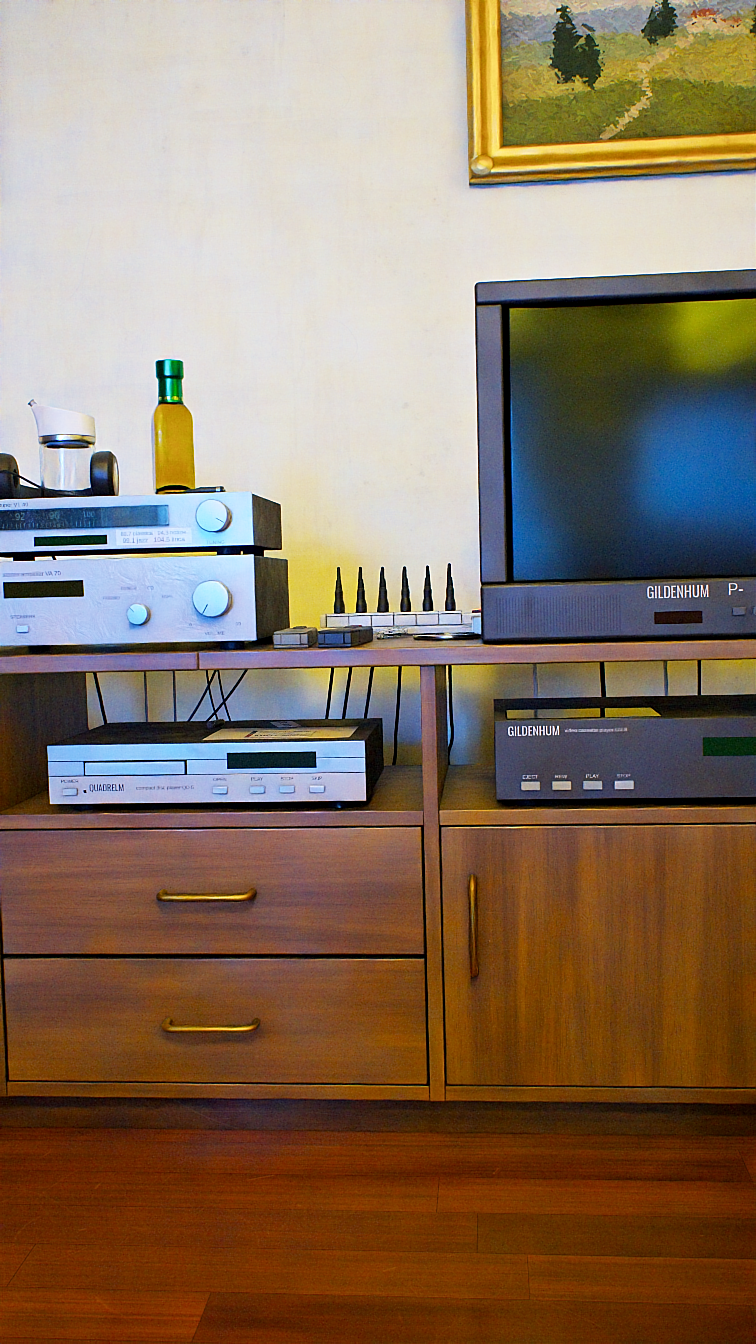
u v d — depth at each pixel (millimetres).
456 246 2290
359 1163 1638
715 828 1623
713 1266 1371
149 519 1667
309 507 2348
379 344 2315
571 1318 1282
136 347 2355
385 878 1666
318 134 2297
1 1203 1555
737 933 1631
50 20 2324
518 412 1627
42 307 2365
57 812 1713
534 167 2235
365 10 2273
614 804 1663
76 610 1685
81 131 2334
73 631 1687
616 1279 1351
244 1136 1727
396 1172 1610
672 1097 1654
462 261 2291
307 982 1686
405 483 2329
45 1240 1464
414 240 2295
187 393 2353
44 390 2376
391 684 2359
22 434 2386
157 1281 1370
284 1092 1700
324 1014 1687
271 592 1802
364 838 1665
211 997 1699
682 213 2251
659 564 1624
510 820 1646
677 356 1607
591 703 1848
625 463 1618
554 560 1636
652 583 1609
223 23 2297
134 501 1667
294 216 2311
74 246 2351
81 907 1706
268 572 1780
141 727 1896
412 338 2309
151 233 2337
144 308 2348
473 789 1813
